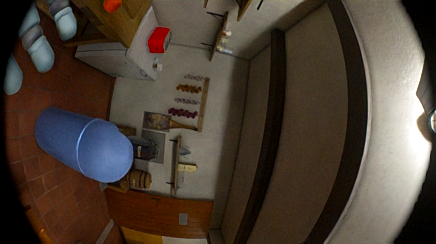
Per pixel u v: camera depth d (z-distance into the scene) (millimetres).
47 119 373
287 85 1074
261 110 1510
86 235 569
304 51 844
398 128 151
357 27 319
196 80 1868
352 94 379
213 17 1121
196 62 1861
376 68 266
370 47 274
